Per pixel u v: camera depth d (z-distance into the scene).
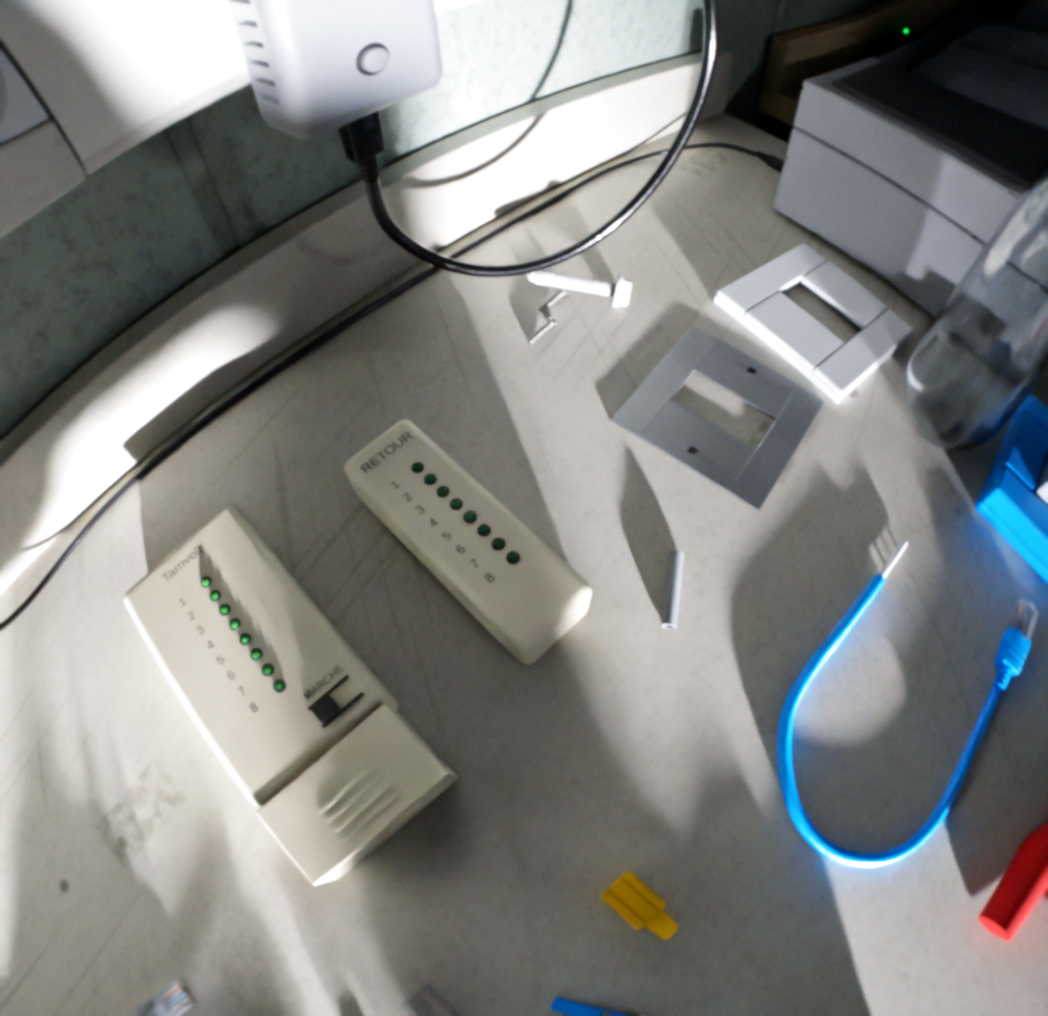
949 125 0.232
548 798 0.205
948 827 0.184
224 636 0.209
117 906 0.182
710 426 0.270
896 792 0.194
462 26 0.244
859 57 0.496
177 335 0.247
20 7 0.102
